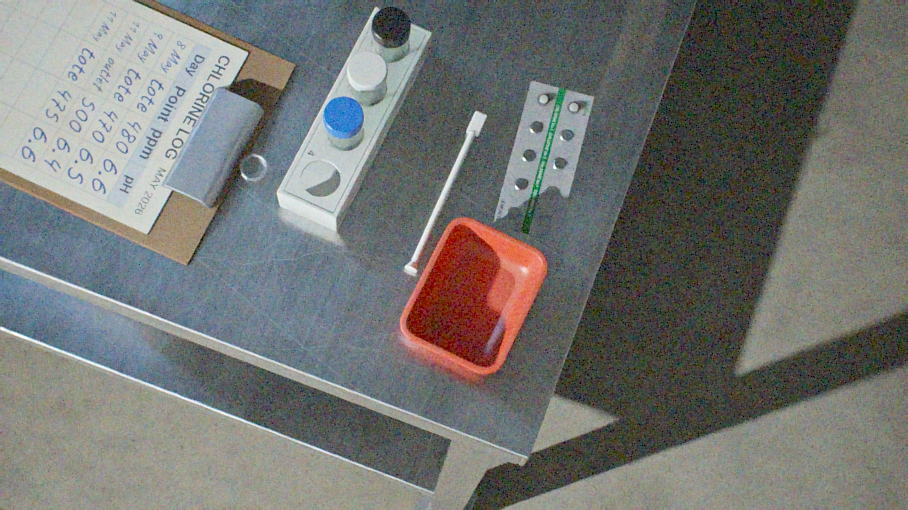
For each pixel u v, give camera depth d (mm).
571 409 1759
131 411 1721
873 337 1811
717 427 1765
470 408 943
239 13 1010
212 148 968
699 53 1904
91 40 992
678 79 1892
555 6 1029
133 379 1483
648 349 1787
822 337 1807
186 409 1726
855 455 1768
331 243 968
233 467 1711
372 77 934
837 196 1861
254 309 952
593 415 1759
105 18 997
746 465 1755
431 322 955
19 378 1723
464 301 961
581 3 1031
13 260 950
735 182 1857
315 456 1721
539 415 945
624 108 1010
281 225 969
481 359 948
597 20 1028
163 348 1493
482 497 1722
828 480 1756
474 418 942
